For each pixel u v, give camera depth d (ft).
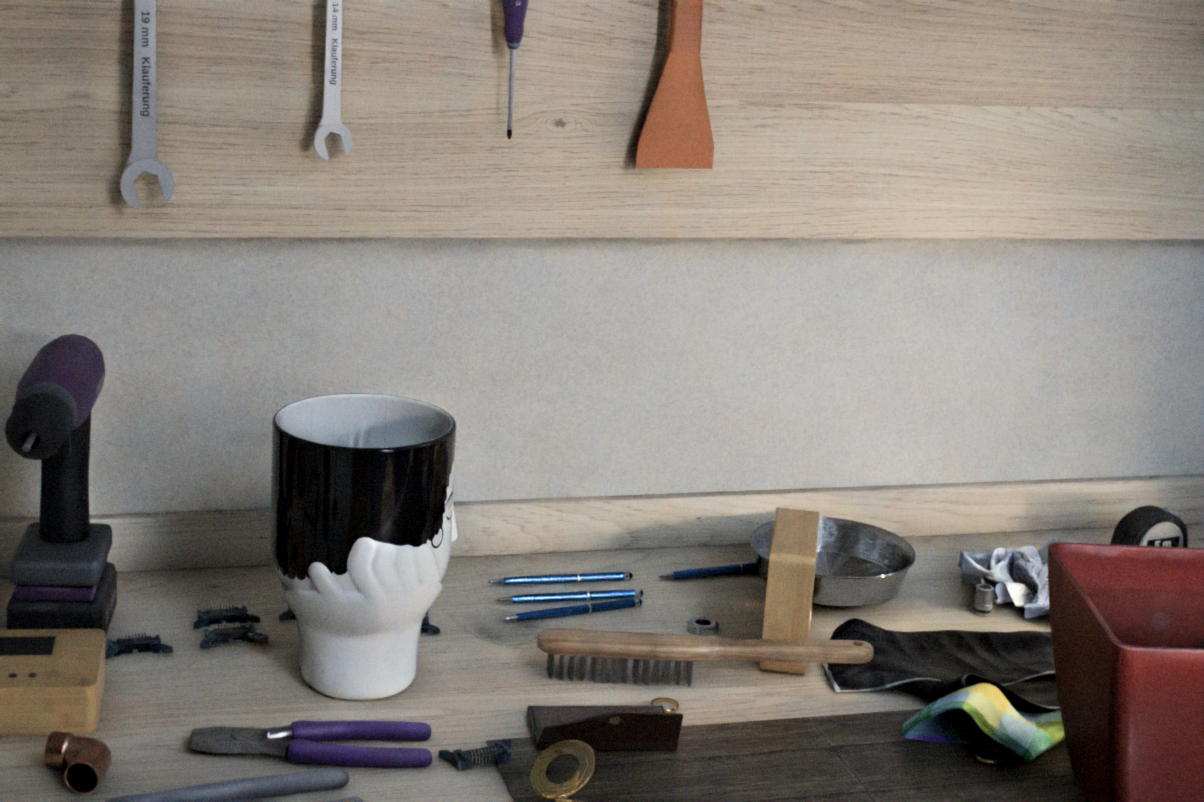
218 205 5.327
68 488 5.091
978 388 6.261
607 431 5.946
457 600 5.566
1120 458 6.486
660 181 5.659
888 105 5.787
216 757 4.582
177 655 5.100
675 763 4.691
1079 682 4.509
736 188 5.730
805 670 5.211
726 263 5.896
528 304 5.759
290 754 4.558
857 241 5.995
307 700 4.897
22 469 5.486
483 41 5.399
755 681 5.172
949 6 5.751
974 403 6.272
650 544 6.045
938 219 5.940
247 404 5.611
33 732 4.627
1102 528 6.490
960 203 5.945
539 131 5.516
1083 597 4.403
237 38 5.214
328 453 4.675
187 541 5.631
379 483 4.697
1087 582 4.746
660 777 4.618
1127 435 6.468
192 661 5.071
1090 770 4.523
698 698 5.051
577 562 5.902
